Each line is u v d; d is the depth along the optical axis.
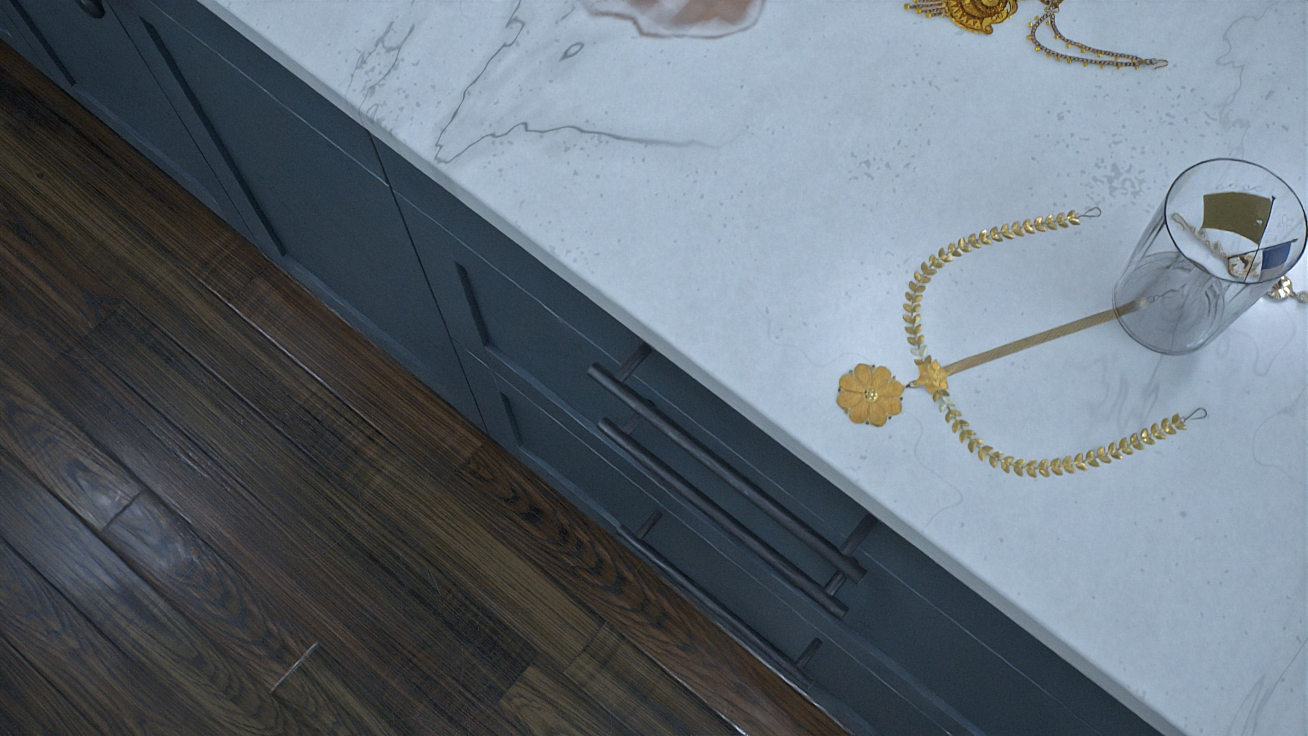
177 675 1.714
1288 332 0.866
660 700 1.690
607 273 0.891
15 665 1.722
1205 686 0.786
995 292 0.880
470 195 0.920
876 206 0.905
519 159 0.924
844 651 1.299
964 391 0.856
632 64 0.950
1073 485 0.832
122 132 1.848
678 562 1.551
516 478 1.800
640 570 1.751
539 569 1.754
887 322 0.874
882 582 1.045
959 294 0.880
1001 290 0.881
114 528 1.786
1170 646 0.795
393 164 1.084
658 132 0.930
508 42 0.959
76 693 1.708
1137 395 0.852
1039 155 0.917
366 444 1.822
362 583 1.752
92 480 1.811
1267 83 0.934
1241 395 0.851
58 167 1.990
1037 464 0.837
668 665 1.706
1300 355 0.860
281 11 0.973
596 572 1.751
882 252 0.893
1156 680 0.788
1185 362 0.860
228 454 1.821
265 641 1.727
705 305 0.881
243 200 1.628
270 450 1.822
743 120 0.932
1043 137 0.922
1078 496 0.829
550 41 0.959
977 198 0.906
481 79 0.948
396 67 0.954
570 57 0.954
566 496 1.665
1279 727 0.777
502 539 1.770
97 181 1.980
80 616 1.744
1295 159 0.912
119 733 1.689
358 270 1.526
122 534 1.783
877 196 0.908
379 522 1.782
